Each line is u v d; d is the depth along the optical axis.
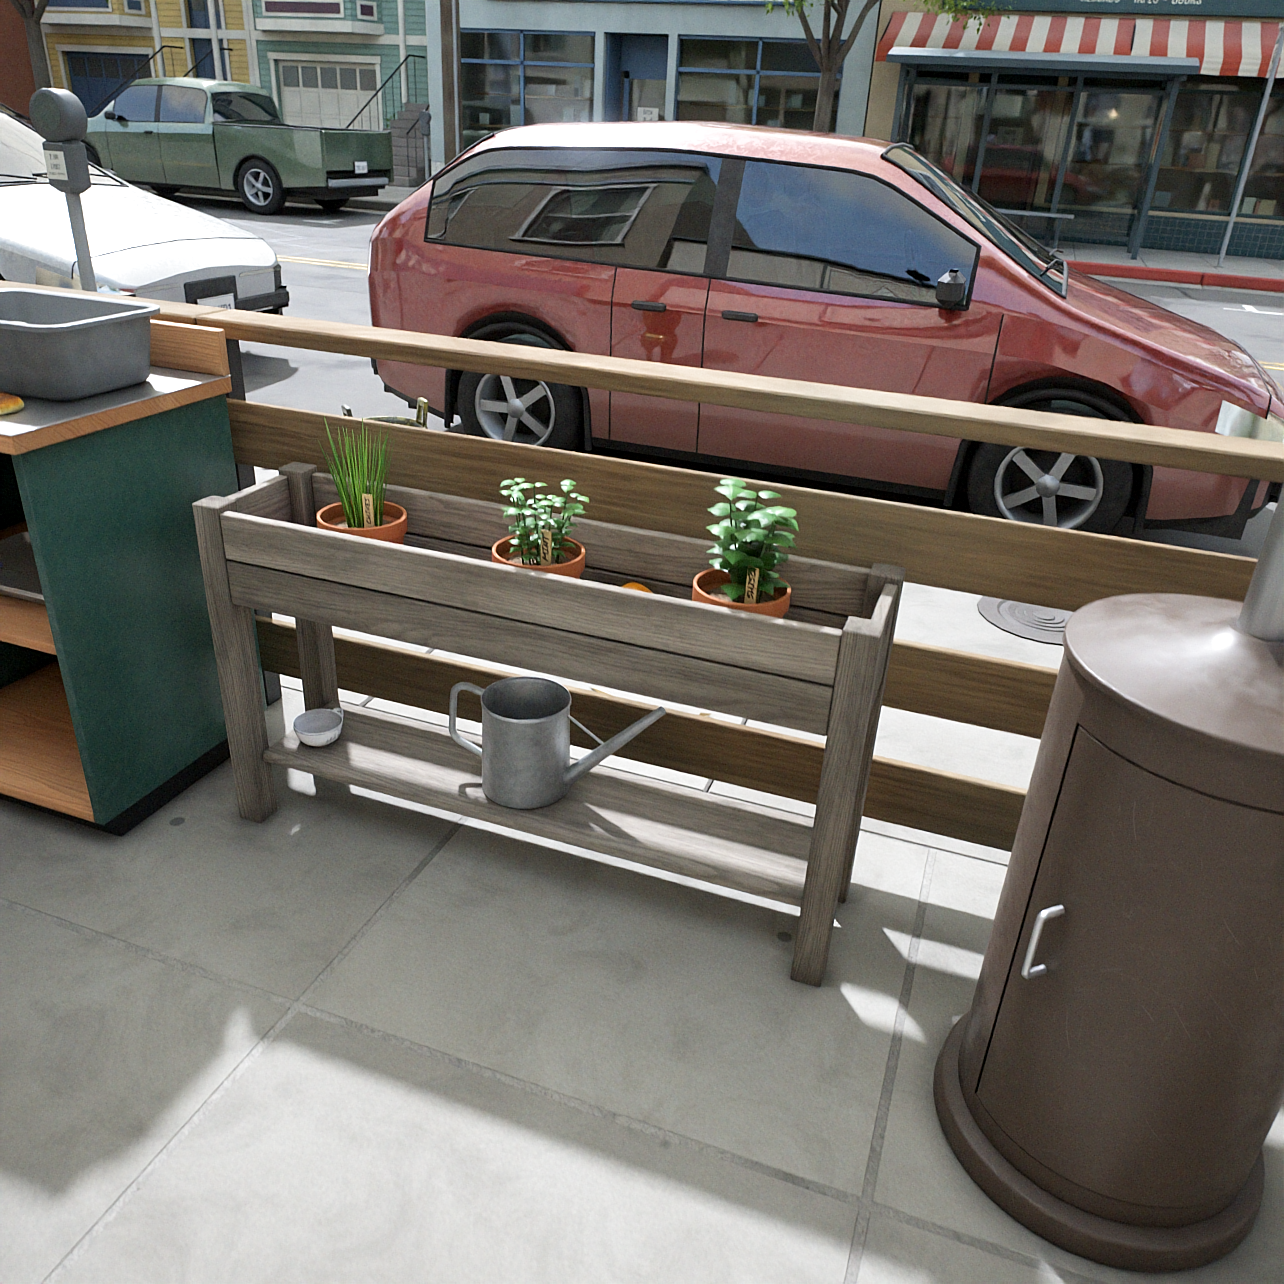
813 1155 1.543
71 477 1.809
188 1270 1.343
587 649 1.724
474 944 1.899
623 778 2.120
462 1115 1.574
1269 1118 1.352
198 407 2.060
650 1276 1.368
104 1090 1.579
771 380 1.885
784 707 1.641
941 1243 1.430
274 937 1.889
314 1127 1.542
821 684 1.609
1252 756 1.084
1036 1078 1.403
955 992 1.854
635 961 1.882
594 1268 1.374
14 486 2.370
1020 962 1.400
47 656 2.550
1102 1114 1.346
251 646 2.039
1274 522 1.174
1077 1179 1.405
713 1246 1.409
